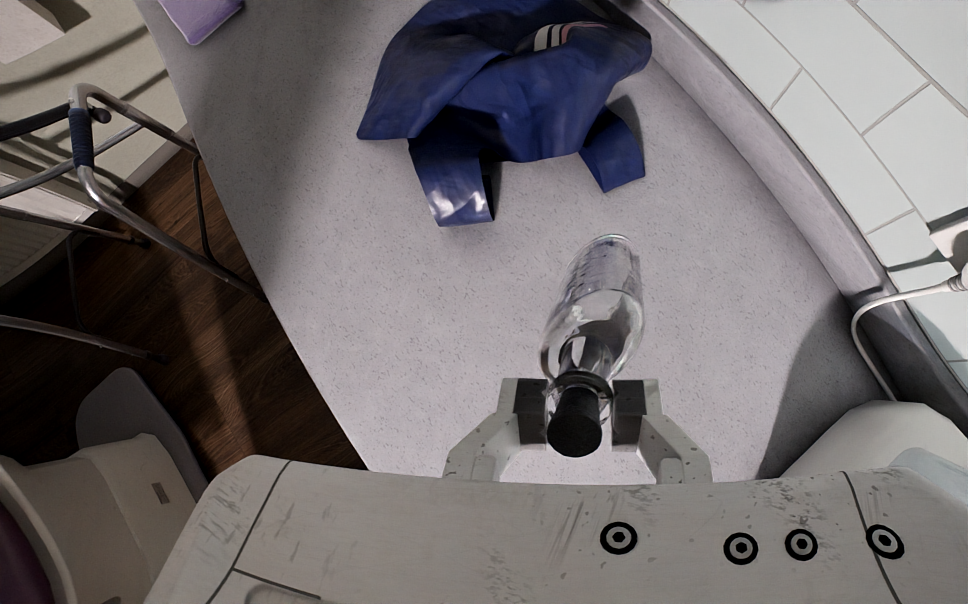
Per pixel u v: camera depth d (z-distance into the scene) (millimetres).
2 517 731
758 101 413
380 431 454
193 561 94
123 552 970
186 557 94
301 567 98
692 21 419
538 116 442
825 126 355
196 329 1425
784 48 340
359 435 454
